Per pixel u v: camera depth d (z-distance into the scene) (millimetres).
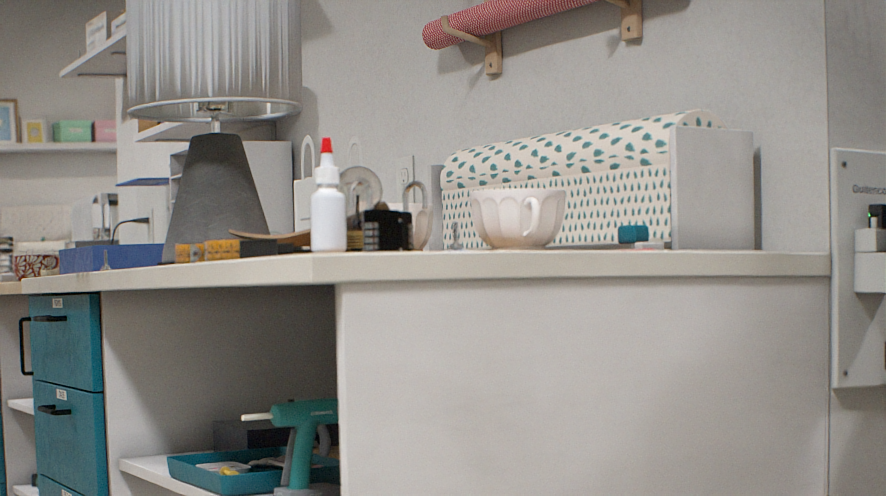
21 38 6791
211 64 1831
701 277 1616
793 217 1758
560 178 1976
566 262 1522
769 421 1691
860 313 1728
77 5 6902
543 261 1508
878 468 1790
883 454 1792
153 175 4109
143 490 2294
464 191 2219
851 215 1702
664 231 1779
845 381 1728
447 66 2506
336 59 2918
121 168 4407
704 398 1639
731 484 1674
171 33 1830
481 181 2166
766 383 1682
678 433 1627
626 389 1584
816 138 1703
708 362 1635
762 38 1768
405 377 1452
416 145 2638
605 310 1558
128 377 2258
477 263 1470
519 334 1509
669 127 1756
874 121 1719
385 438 1450
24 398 3856
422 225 1995
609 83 2078
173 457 2028
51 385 2511
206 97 1838
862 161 1702
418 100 2615
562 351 1538
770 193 1791
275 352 2373
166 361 2285
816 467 1738
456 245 1622
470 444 1498
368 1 2762
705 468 1652
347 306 1411
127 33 1899
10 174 6864
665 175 1764
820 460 1740
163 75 1844
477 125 2433
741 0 1794
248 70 1848
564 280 1528
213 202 1920
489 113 2393
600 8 2076
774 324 1677
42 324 2540
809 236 1736
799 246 1754
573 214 1957
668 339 1604
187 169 1943
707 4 1856
